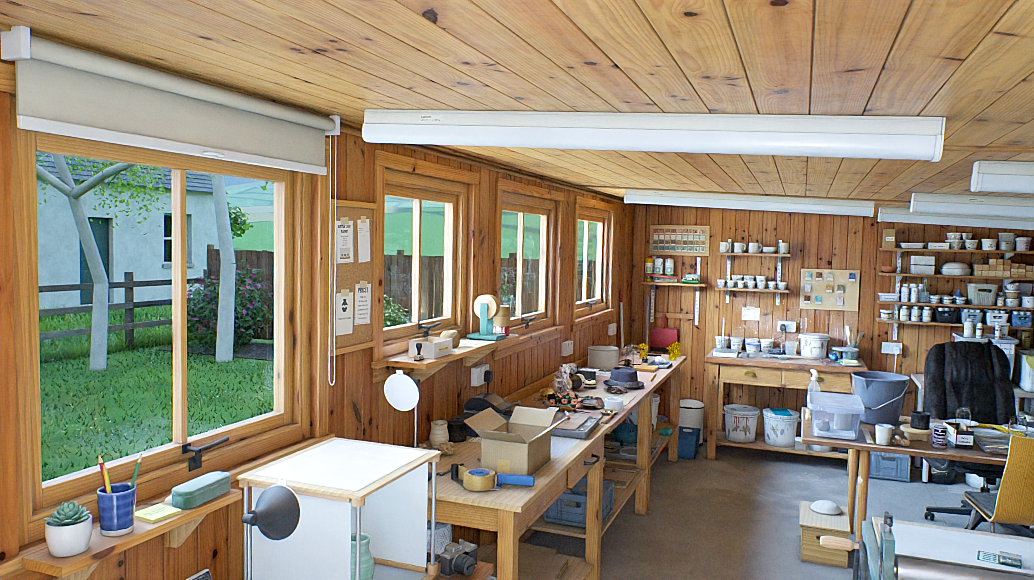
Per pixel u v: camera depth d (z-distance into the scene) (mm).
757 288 6427
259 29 1309
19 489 1540
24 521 1553
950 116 1647
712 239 6632
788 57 1237
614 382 4666
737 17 1038
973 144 2018
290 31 1306
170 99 1798
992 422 4900
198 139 1886
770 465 6029
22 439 1542
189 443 2001
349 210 2559
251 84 1893
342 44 1377
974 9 935
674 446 6076
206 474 1902
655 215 6802
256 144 2085
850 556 4275
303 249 2382
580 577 3386
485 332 3429
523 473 2698
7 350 1472
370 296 2705
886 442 3840
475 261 3560
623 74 1458
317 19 1212
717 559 4195
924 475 5648
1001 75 1255
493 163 3634
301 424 2416
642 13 1058
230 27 1308
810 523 4192
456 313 3515
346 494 1846
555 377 4475
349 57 1486
